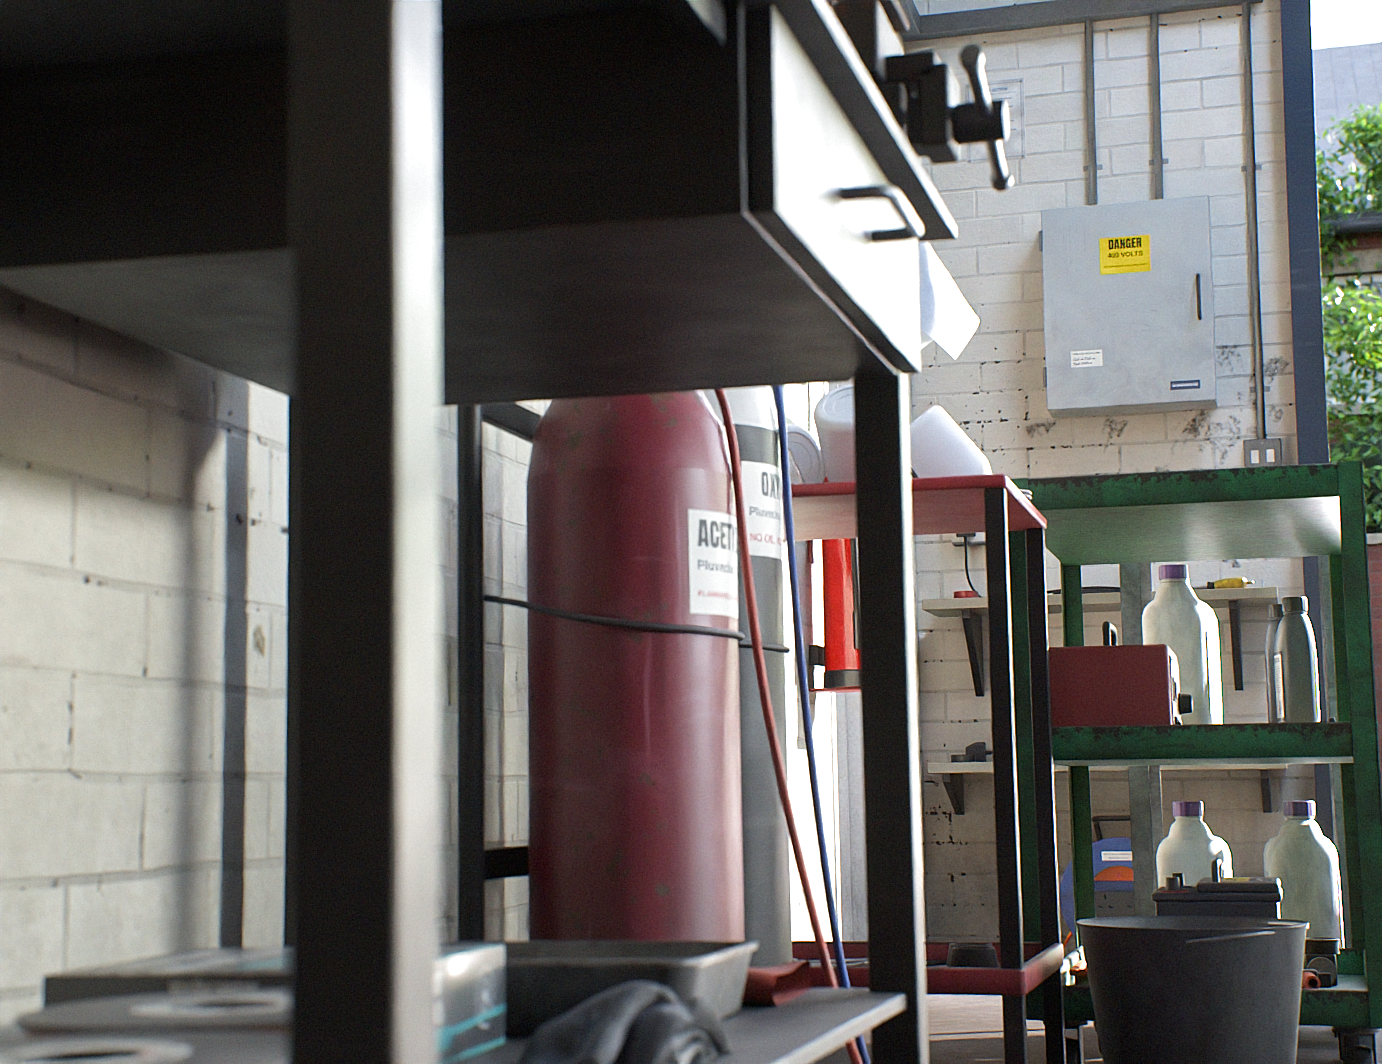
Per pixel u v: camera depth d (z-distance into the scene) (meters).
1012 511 2.857
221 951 1.472
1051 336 5.564
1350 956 3.672
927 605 5.434
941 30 5.800
